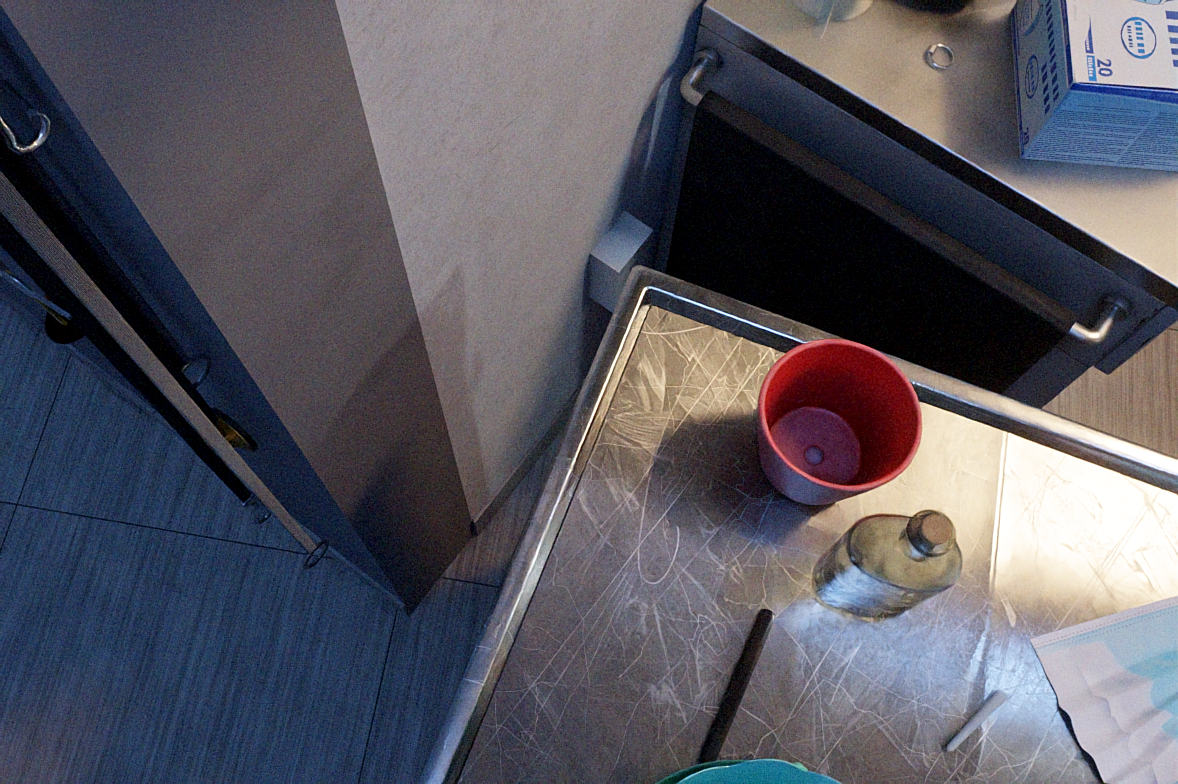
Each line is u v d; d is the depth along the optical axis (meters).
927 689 0.782
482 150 0.882
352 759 1.597
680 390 0.861
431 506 1.398
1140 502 0.834
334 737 1.607
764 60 1.108
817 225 1.155
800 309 1.313
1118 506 0.833
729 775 0.693
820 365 0.795
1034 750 0.769
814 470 0.830
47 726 1.605
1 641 1.647
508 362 1.308
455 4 0.710
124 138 0.522
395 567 1.425
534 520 0.808
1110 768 0.762
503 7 0.768
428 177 0.827
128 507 1.723
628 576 0.809
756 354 0.872
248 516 1.721
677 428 0.849
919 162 1.082
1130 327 1.078
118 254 0.718
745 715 0.775
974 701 0.779
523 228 1.074
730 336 0.877
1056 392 1.239
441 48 0.729
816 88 1.092
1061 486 0.837
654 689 0.780
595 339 1.631
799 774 0.663
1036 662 0.790
